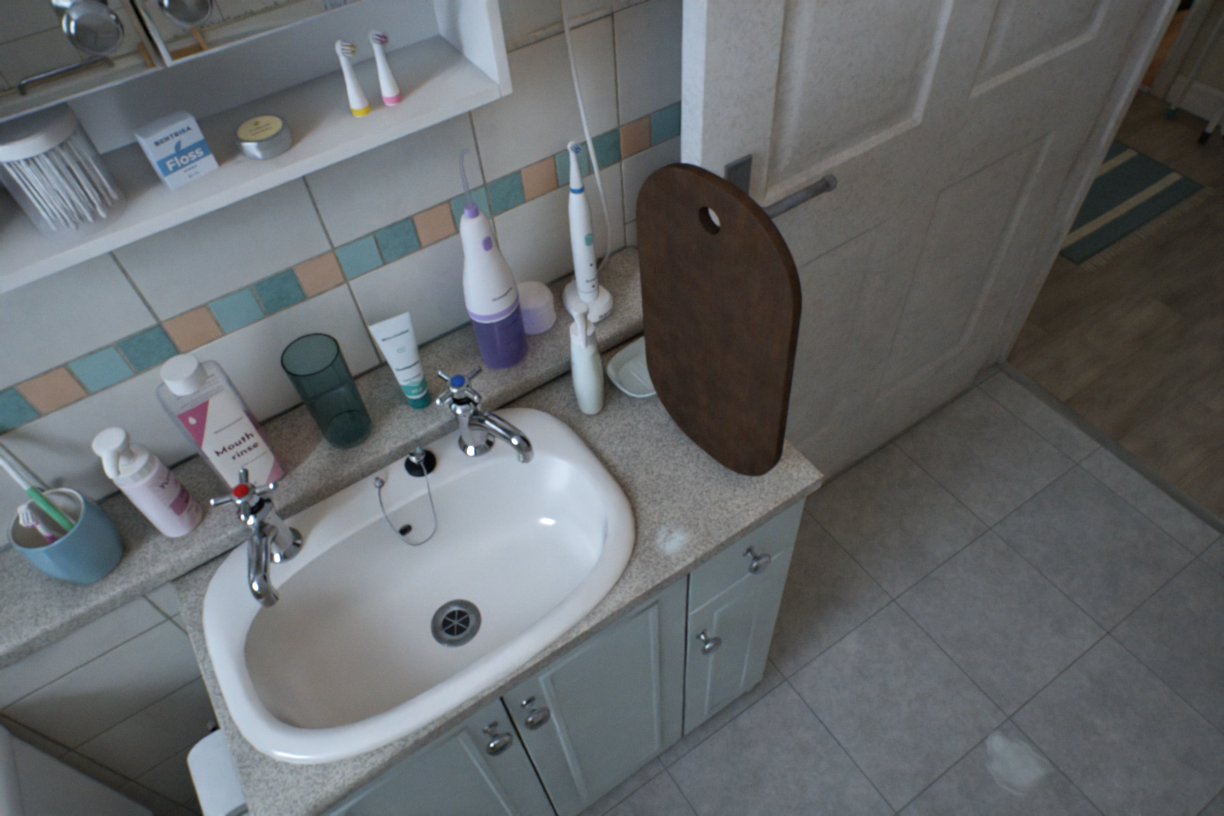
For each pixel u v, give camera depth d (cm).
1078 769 152.4
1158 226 245.3
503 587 106.4
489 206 102.7
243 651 88.4
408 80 79.0
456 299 109.5
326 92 78.4
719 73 90.5
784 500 97.8
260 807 79.0
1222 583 173.7
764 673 166.9
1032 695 161.3
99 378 87.7
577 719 110.4
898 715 160.3
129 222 67.1
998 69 122.9
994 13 112.2
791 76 98.2
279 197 86.0
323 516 98.1
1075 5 122.7
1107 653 165.7
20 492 91.1
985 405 206.8
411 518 101.4
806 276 129.7
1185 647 165.6
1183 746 153.9
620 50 98.5
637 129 108.2
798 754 156.8
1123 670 163.4
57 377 84.9
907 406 193.1
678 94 108.3
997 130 133.3
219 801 93.9
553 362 108.1
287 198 86.6
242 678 86.1
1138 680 162.0
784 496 97.8
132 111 73.0
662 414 106.6
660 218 80.9
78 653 94.8
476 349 110.2
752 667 146.4
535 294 109.0
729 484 99.2
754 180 106.1
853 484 194.2
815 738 158.4
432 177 95.0
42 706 97.0
